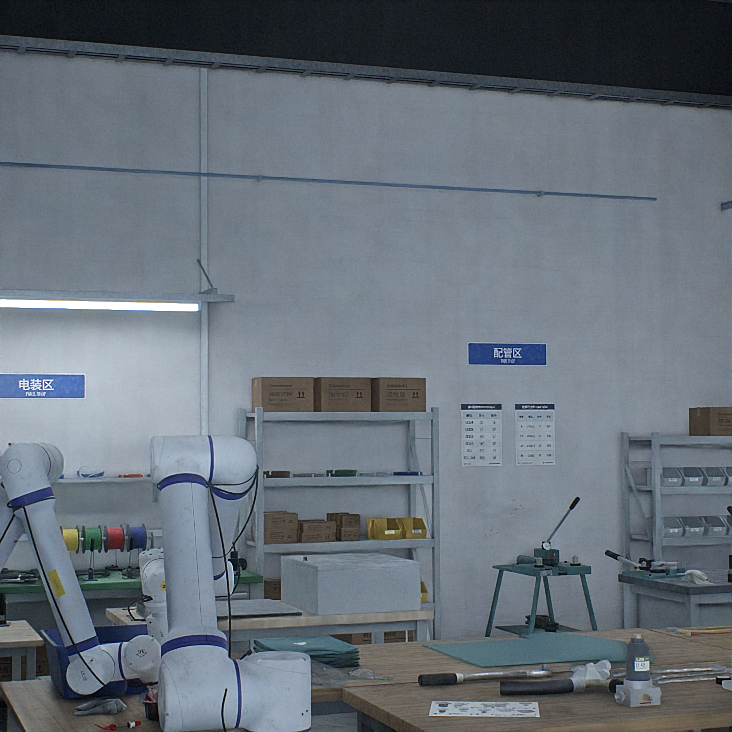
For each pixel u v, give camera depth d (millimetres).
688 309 10240
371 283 9435
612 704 4030
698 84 10356
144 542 8571
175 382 8963
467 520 9586
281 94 9287
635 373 10070
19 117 8716
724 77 10434
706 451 10235
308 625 6390
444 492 9540
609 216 10059
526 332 9799
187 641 3324
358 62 9477
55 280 8743
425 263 9571
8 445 8475
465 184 9697
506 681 4178
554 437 9831
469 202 9701
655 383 10120
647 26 10235
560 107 9969
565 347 9894
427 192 9600
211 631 3353
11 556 8579
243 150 9183
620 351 10038
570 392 9891
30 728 4005
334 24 9433
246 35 9226
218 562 3951
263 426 9142
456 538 9553
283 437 9183
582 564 9860
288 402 8789
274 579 8735
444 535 9525
